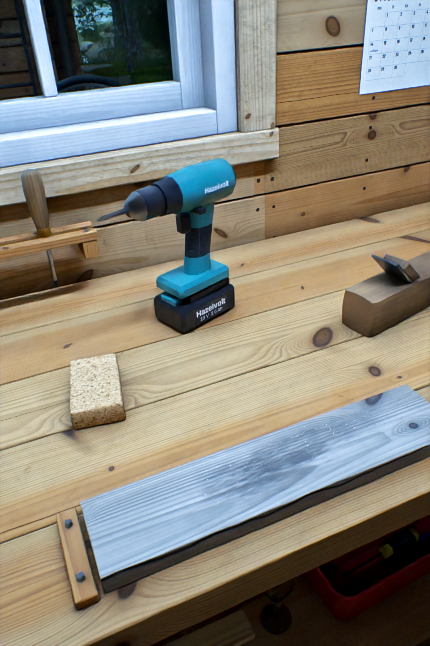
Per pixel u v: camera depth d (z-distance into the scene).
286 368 0.712
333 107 1.010
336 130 1.038
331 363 0.716
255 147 0.966
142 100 0.914
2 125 0.846
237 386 0.685
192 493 0.514
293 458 0.546
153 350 0.765
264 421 0.626
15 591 0.461
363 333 0.766
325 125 1.023
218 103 0.918
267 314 0.833
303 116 0.994
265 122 0.953
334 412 0.601
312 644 1.067
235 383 0.690
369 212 1.172
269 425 0.620
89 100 0.880
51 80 0.847
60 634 0.428
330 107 1.008
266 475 0.528
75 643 0.421
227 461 0.547
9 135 0.838
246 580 0.471
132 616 0.437
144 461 0.582
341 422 0.587
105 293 0.921
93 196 0.907
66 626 0.433
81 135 0.852
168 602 0.445
